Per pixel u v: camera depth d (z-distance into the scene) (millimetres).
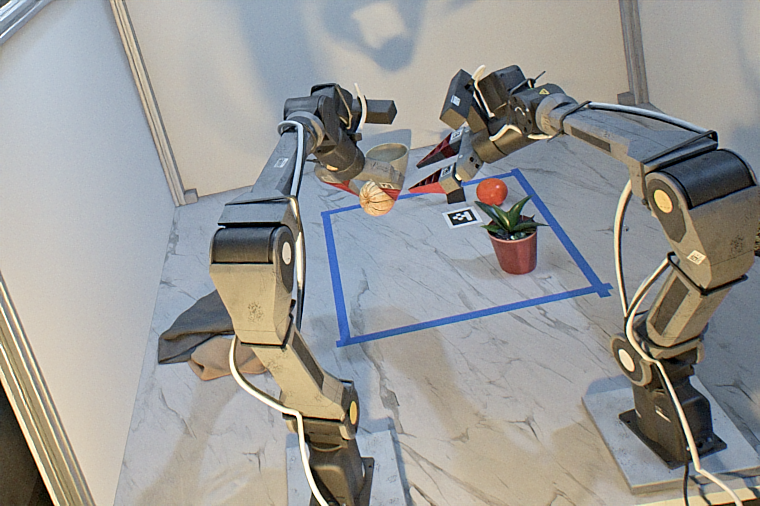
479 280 1380
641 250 1339
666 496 913
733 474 908
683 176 759
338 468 960
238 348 1377
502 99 1096
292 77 1885
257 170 1967
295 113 1044
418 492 1007
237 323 859
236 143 1947
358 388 1210
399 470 1031
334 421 962
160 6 1845
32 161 1134
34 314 1017
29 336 987
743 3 1338
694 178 755
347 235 1635
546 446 1021
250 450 1150
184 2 1840
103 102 1568
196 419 1241
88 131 1427
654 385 934
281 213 863
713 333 1125
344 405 956
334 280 1496
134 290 1468
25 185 1089
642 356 891
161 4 1844
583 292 1279
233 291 850
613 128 879
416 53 1852
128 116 1735
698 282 787
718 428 962
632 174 813
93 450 1099
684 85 1631
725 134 1510
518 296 1312
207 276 1630
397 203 1704
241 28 1853
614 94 1860
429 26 1830
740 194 751
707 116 1565
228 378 1313
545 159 1712
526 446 1029
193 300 1560
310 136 1014
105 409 1180
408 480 1029
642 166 791
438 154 1217
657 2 1662
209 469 1137
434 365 1213
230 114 1923
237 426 1203
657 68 1741
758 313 1138
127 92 1778
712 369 1066
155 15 1853
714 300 816
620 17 1800
